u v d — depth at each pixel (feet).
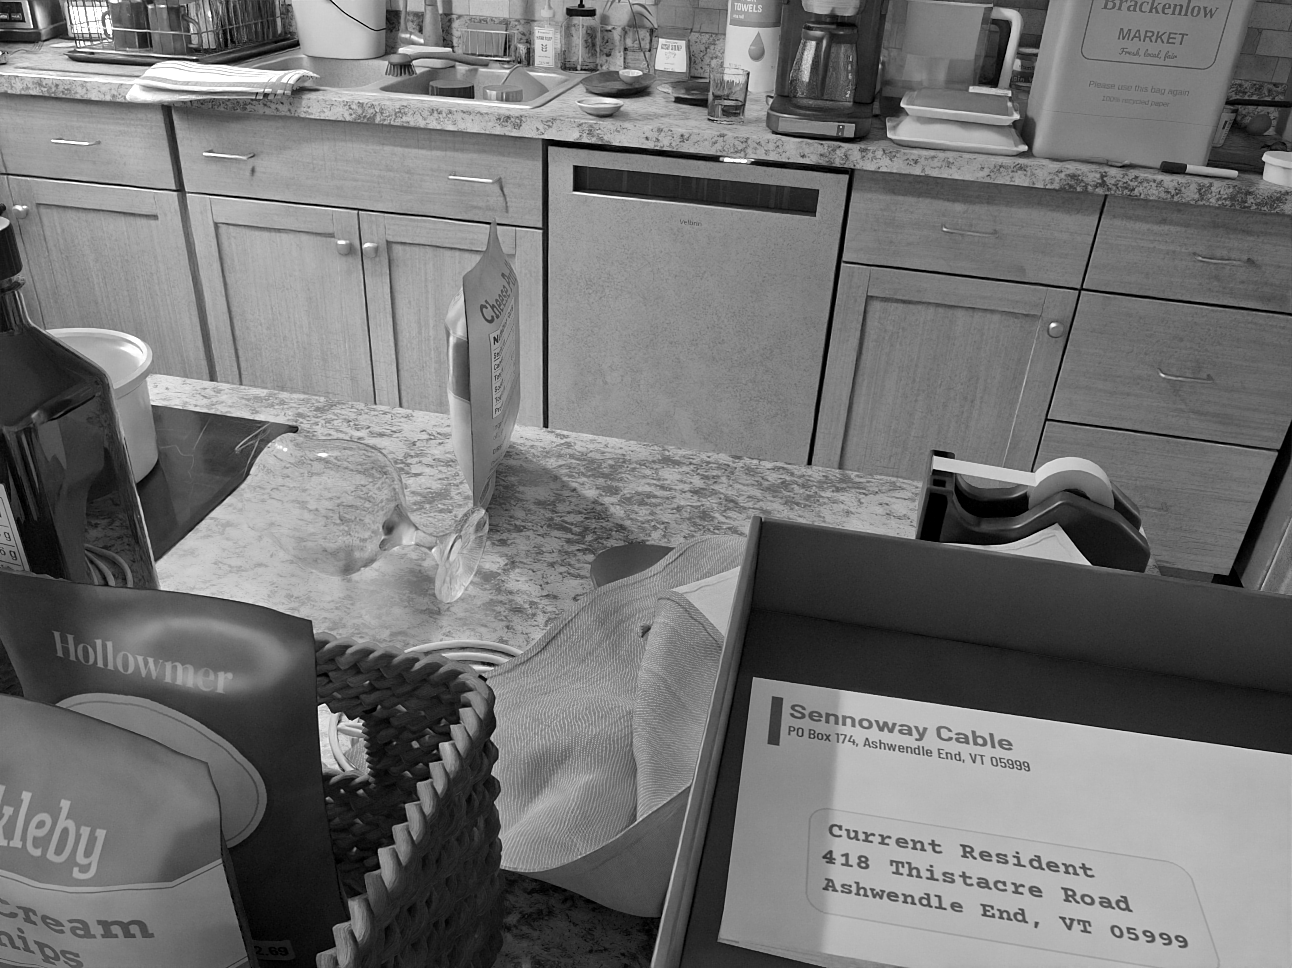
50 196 7.608
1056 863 0.968
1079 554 2.217
